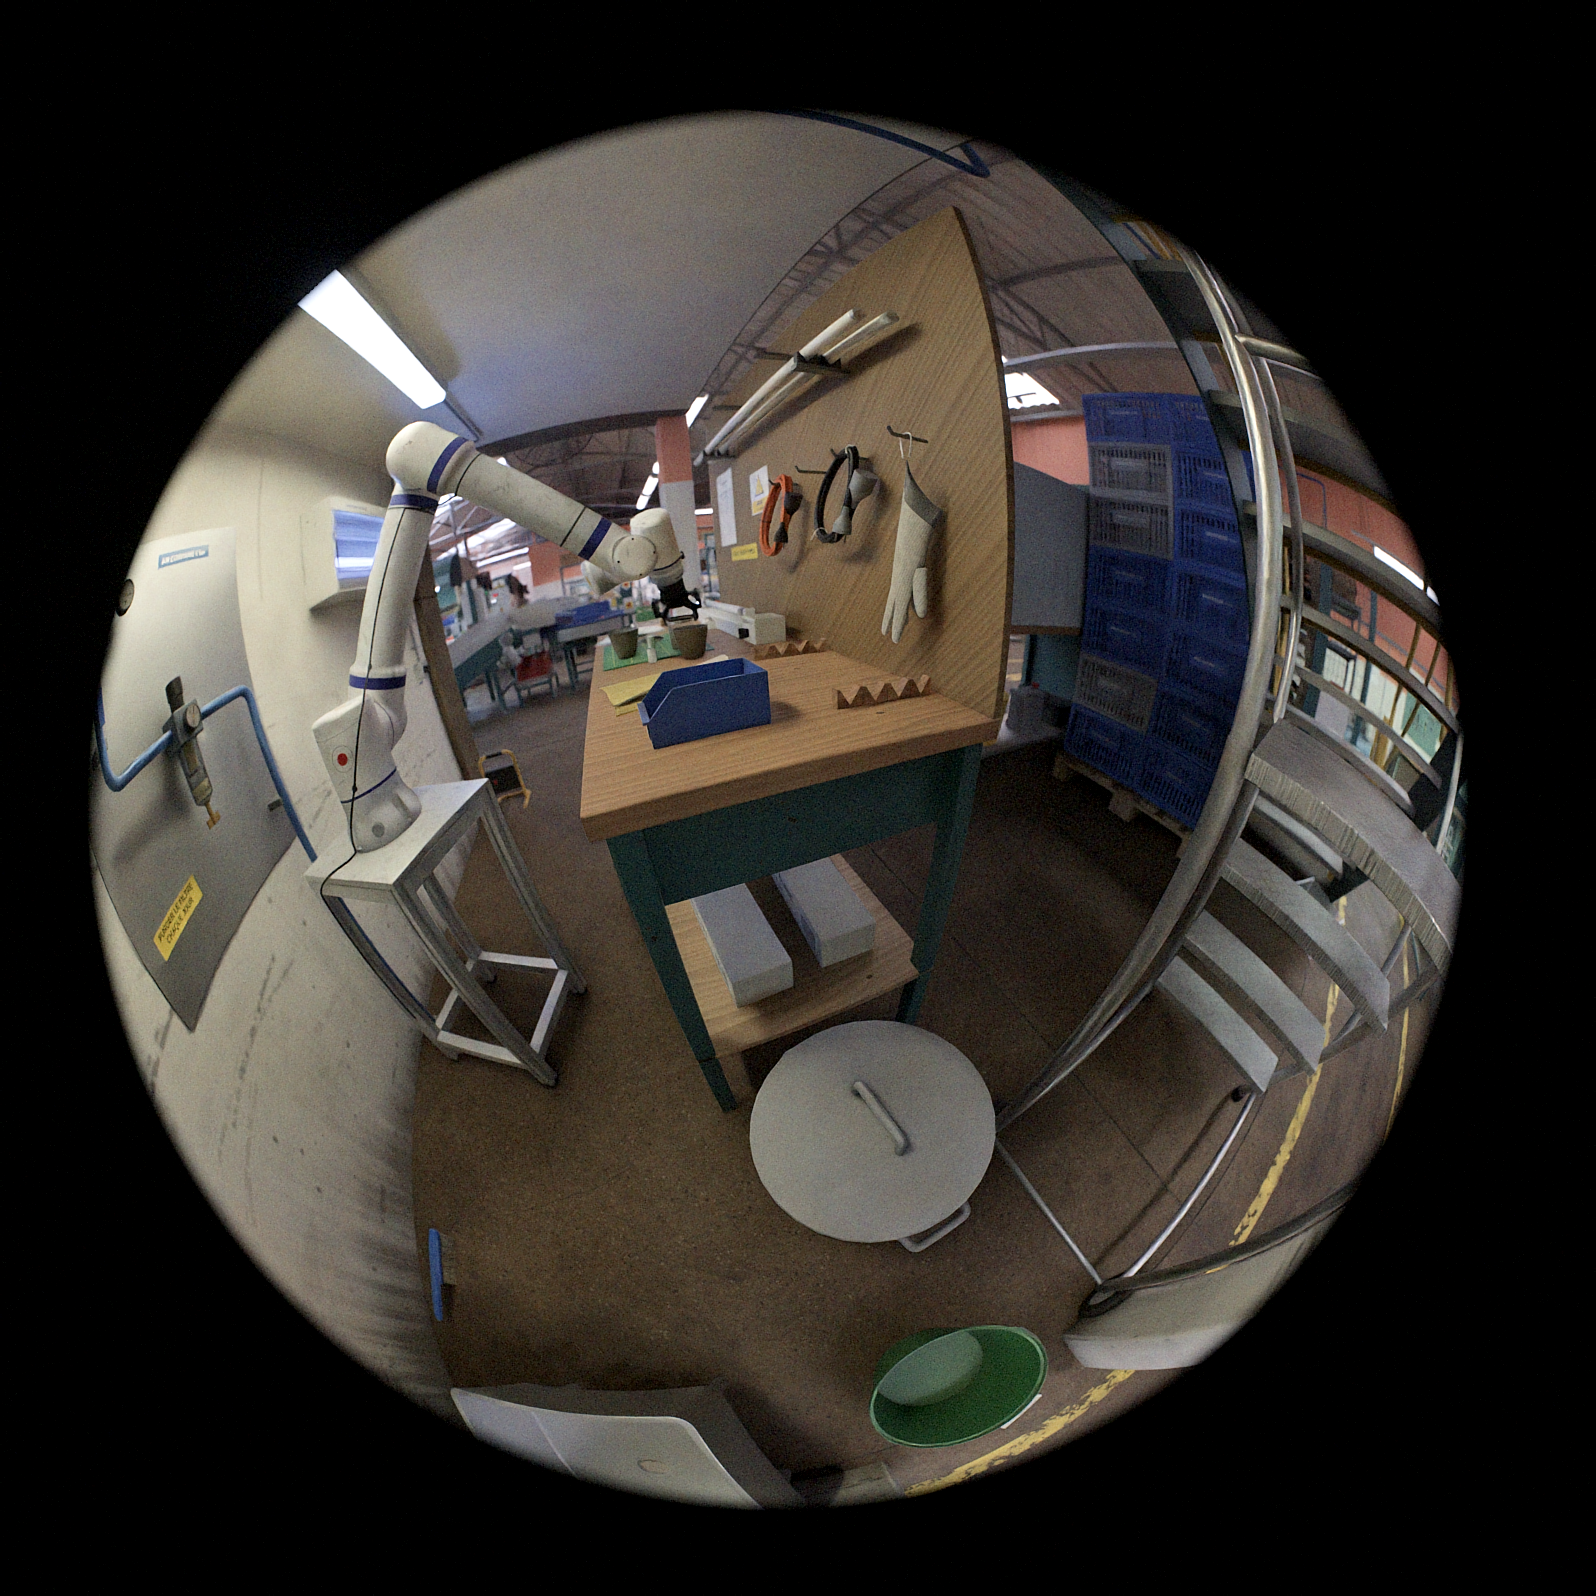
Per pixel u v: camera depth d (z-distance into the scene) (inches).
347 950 29.76
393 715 27.59
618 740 23.08
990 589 19.66
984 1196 24.77
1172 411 27.90
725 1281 20.51
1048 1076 20.58
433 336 12.93
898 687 25.96
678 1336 15.17
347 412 15.00
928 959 33.60
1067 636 88.14
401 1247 13.09
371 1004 30.87
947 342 13.13
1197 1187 13.19
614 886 65.01
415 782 56.20
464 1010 43.54
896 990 46.41
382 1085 26.44
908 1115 20.10
